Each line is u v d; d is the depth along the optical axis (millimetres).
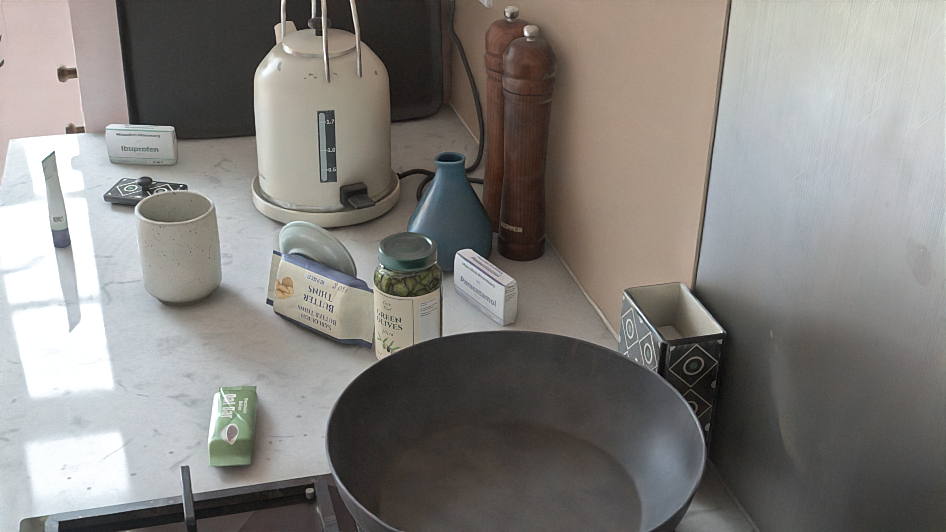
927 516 727
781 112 848
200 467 1012
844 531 826
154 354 1165
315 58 1352
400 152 1618
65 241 1353
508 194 1322
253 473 1007
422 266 1090
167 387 1115
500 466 937
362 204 1373
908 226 715
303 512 953
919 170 698
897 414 748
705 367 967
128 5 1567
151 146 1550
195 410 1084
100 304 1246
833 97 780
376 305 1120
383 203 1433
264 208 1424
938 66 670
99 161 1570
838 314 804
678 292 1034
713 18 927
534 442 965
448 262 1305
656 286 1026
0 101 2198
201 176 1535
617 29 1120
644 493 907
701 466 837
